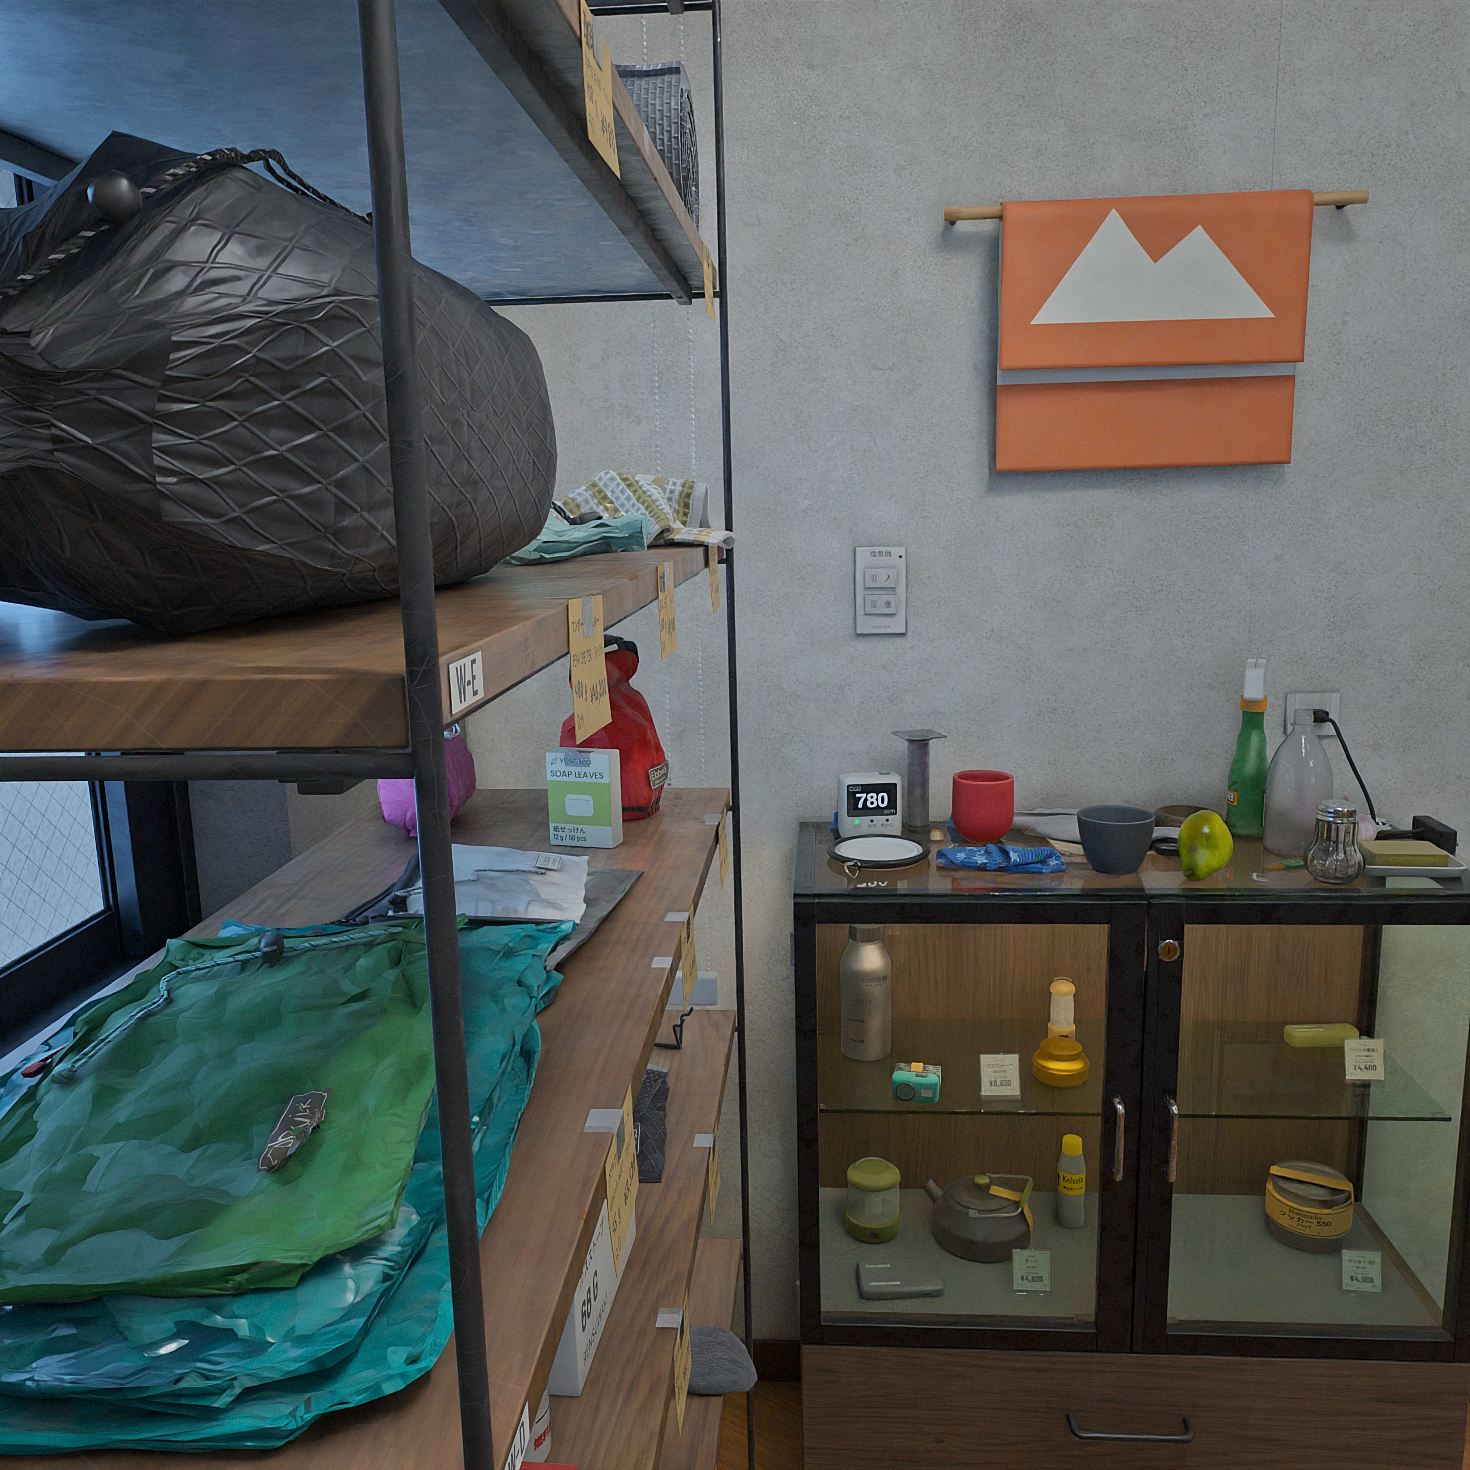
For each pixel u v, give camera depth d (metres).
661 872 0.944
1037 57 1.591
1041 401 1.639
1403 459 1.649
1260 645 1.707
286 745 0.295
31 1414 0.382
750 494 1.720
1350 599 1.687
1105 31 1.580
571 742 1.086
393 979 0.585
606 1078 0.611
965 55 1.597
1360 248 1.605
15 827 1.025
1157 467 1.674
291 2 0.461
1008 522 1.702
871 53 1.605
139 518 0.338
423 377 0.427
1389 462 1.651
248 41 0.498
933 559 1.718
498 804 1.168
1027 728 1.752
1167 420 1.633
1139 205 1.554
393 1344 0.400
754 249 1.660
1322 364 1.635
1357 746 1.723
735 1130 1.899
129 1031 0.550
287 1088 0.509
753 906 1.831
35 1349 0.393
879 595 1.719
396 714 0.292
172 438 0.334
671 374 1.698
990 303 1.651
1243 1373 1.522
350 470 0.387
